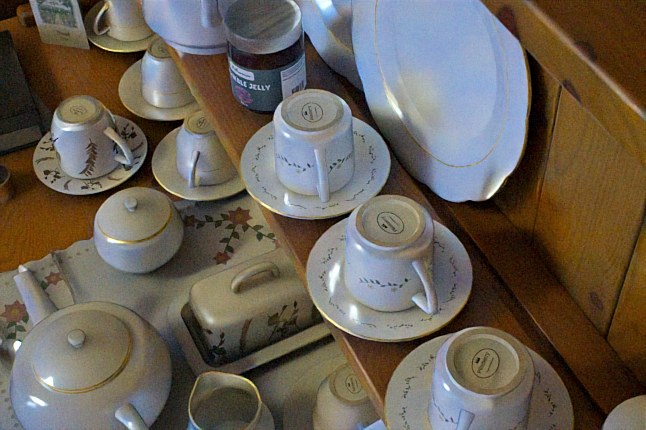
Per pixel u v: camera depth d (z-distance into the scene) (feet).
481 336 1.941
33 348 3.130
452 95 2.351
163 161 4.116
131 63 4.615
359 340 2.203
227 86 2.787
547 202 2.214
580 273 2.186
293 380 3.437
